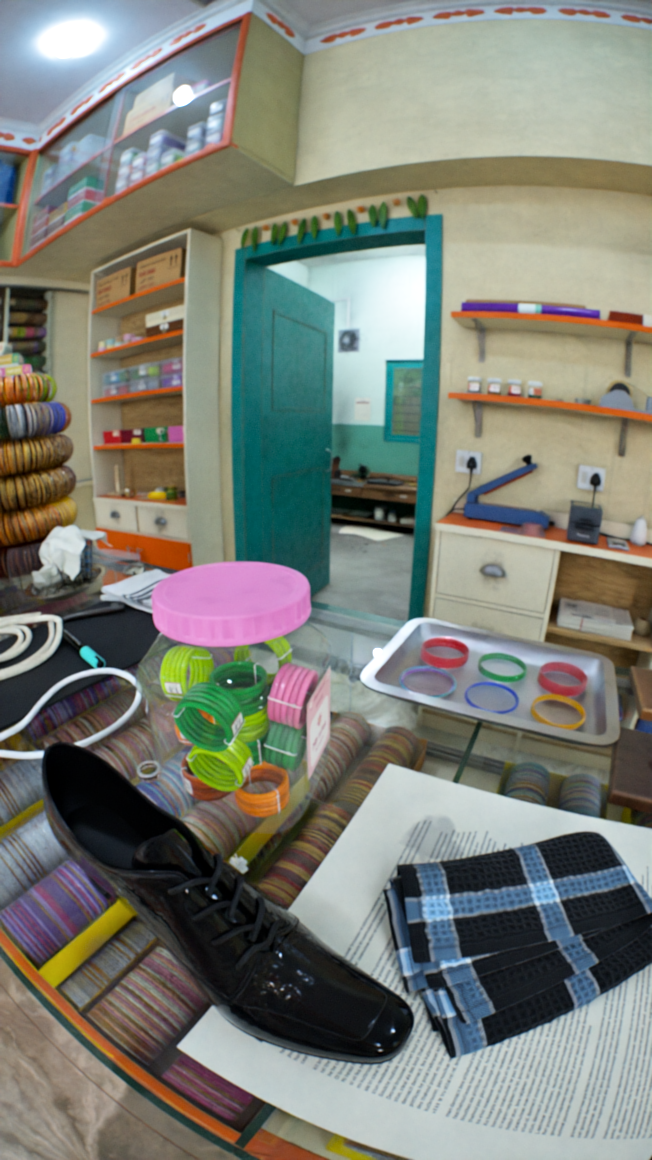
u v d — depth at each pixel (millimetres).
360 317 5083
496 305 1400
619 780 351
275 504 2697
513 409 1648
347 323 5165
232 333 2080
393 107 1170
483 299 1482
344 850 316
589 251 1298
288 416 2657
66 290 2282
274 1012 169
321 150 1358
